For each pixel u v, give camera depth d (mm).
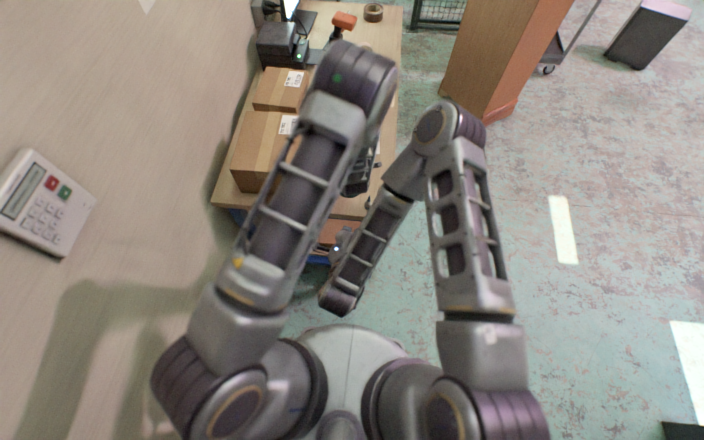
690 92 2856
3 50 559
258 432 498
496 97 2392
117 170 840
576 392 1785
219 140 1389
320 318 1966
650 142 2597
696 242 2197
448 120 560
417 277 2084
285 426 540
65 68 673
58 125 670
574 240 2204
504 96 2446
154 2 914
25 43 593
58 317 713
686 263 2128
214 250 1444
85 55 716
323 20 1874
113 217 842
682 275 2091
